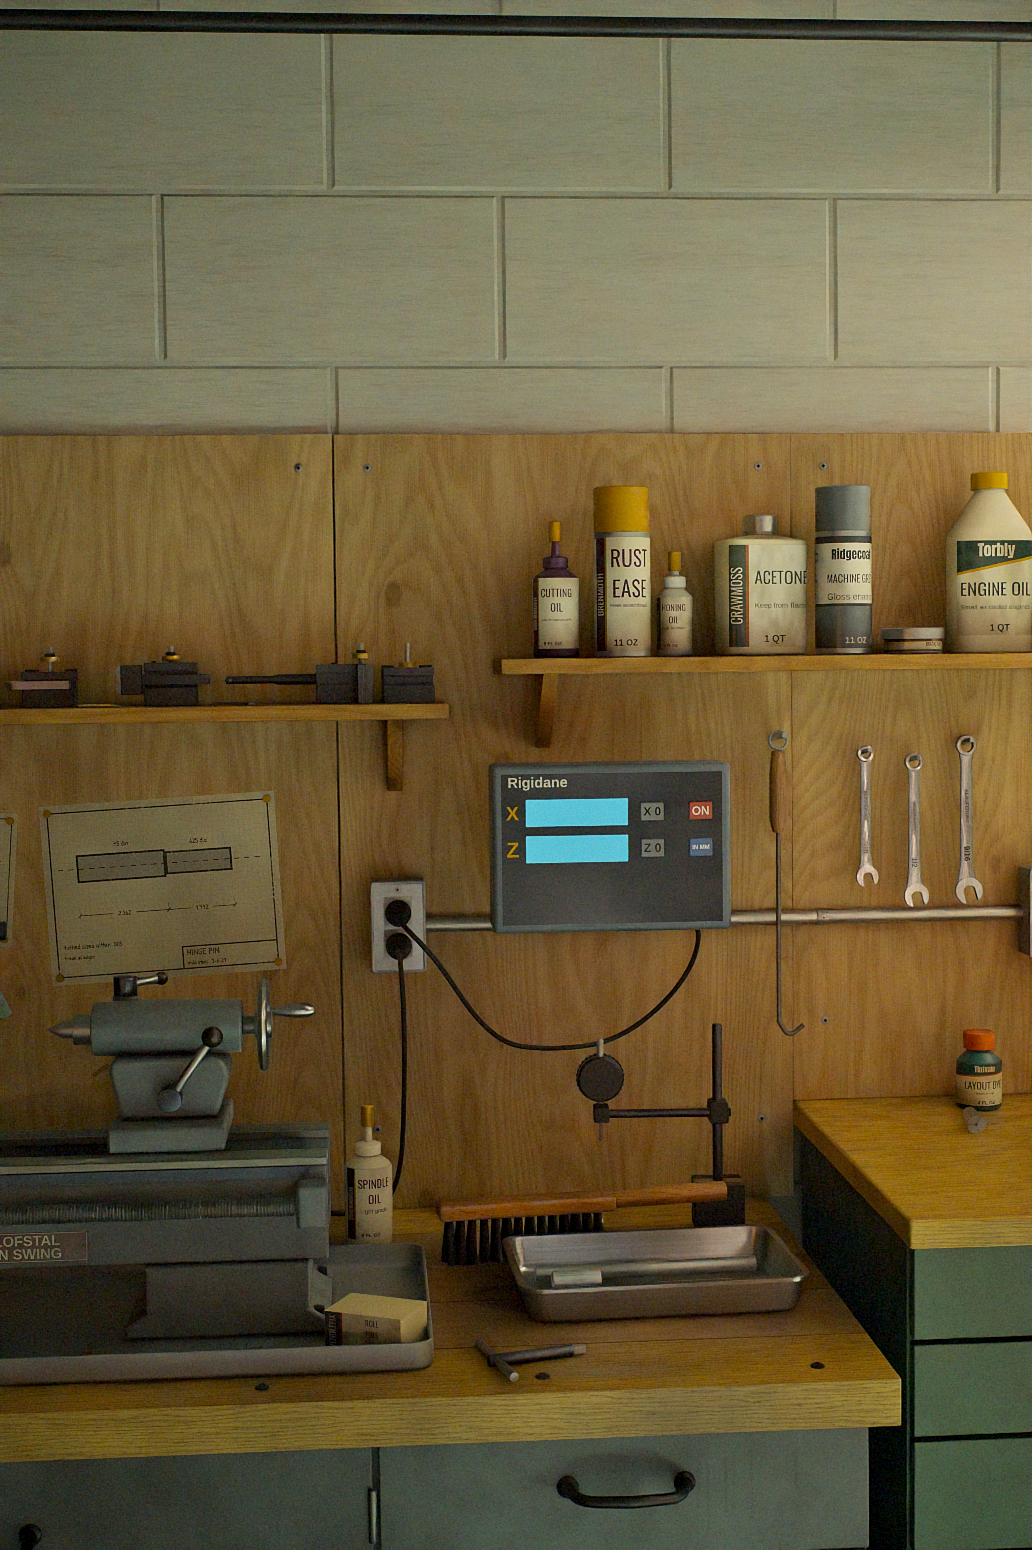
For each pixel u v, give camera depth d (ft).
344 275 8.024
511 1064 8.186
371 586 8.039
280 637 8.022
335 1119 8.143
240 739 8.032
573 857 7.529
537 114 8.048
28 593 7.938
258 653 8.019
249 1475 6.177
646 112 8.080
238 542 7.990
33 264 7.929
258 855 8.057
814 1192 8.066
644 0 8.056
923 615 8.216
